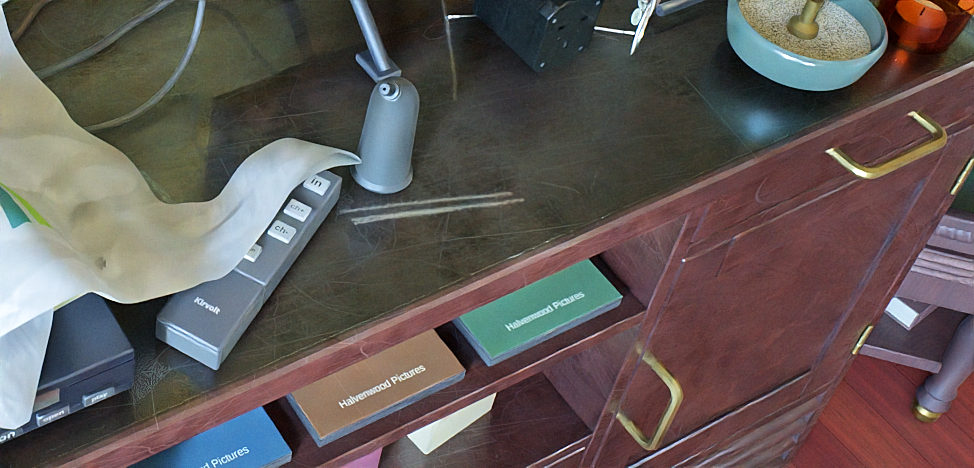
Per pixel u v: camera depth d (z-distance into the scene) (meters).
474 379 1.094
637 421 1.307
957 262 1.530
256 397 0.875
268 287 0.895
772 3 1.096
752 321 1.301
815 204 1.179
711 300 1.217
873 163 1.184
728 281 1.208
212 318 0.867
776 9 1.090
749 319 1.294
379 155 0.959
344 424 1.046
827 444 1.718
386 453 1.252
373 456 1.198
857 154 1.154
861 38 1.067
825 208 1.196
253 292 0.883
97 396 0.828
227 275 0.892
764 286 1.258
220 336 0.857
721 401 1.405
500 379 1.094
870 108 1.060
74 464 0.822
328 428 1.043
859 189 1.206
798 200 1.155
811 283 1.313
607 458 1.331
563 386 1.294
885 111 1.072
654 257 1.121
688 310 1.192
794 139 1.032
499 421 1.279
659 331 1.190
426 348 1.099
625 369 1.208
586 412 1.273
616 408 1.263
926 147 1.128
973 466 1.699
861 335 1.473
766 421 1.505
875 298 1.418
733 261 1.171
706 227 1.099
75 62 1.066
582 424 1.278
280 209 0.935
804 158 1.054
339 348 0.888
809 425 1.593
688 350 1.268
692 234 1.095
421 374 1.080
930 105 1.164
